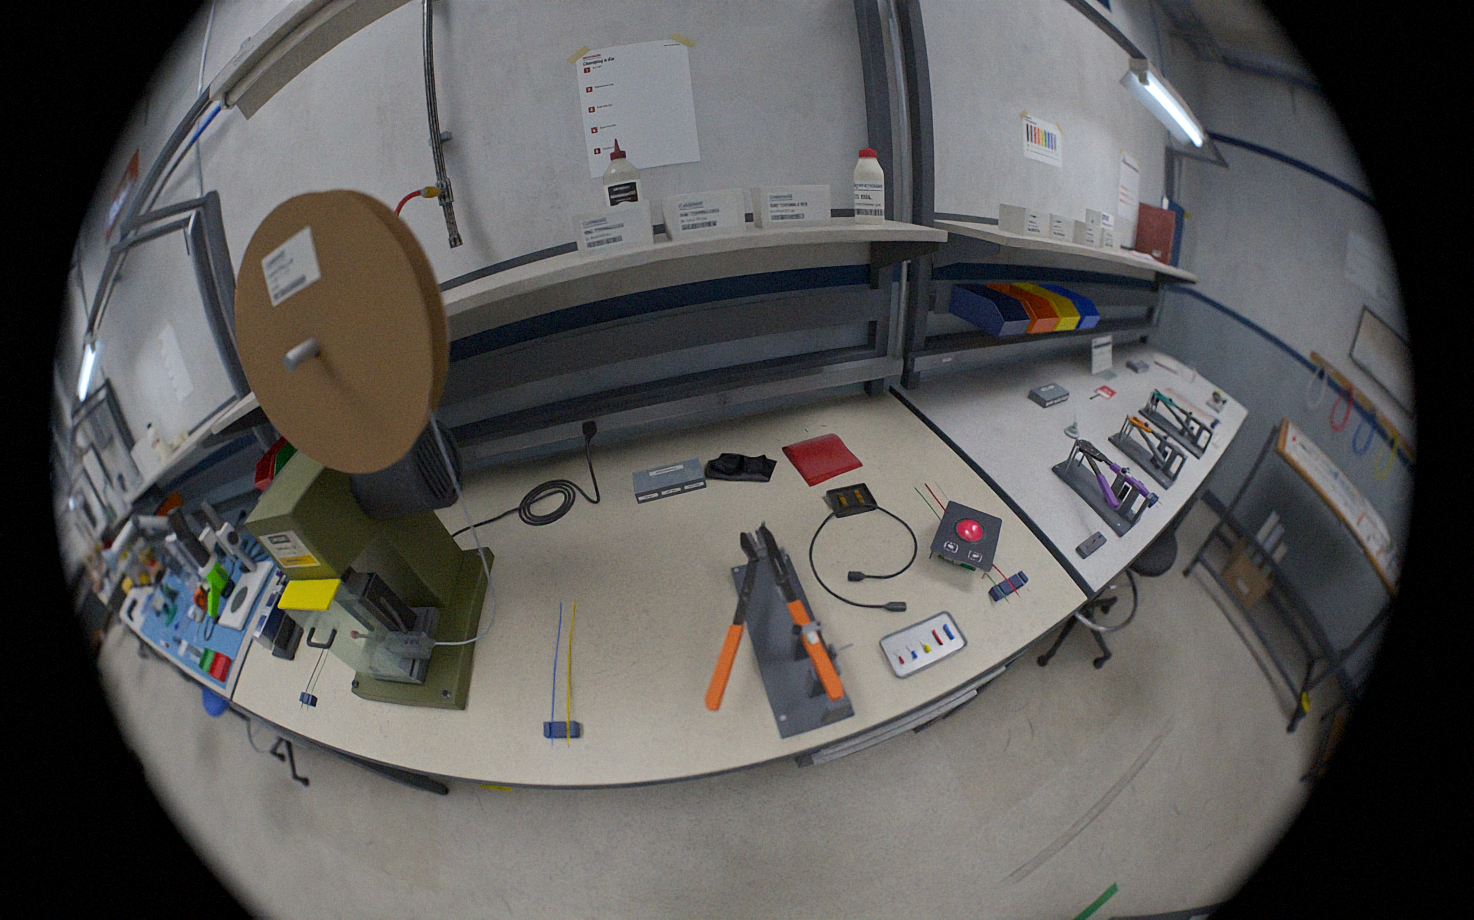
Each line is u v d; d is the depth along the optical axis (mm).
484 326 718
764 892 566
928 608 489
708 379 850
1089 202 817
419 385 275
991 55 539
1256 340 742
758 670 452
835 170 701
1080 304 813
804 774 898
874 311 828
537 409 821
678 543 652
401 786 688
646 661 472
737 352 895
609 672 457
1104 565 456
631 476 816
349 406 260
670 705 417
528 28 397
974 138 682
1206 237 914
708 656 475
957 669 401
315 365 226
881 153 648
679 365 880
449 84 413
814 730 373
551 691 428
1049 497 615
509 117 501
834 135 655
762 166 674
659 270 754
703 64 529
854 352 902
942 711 599
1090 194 800
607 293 754
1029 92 599
